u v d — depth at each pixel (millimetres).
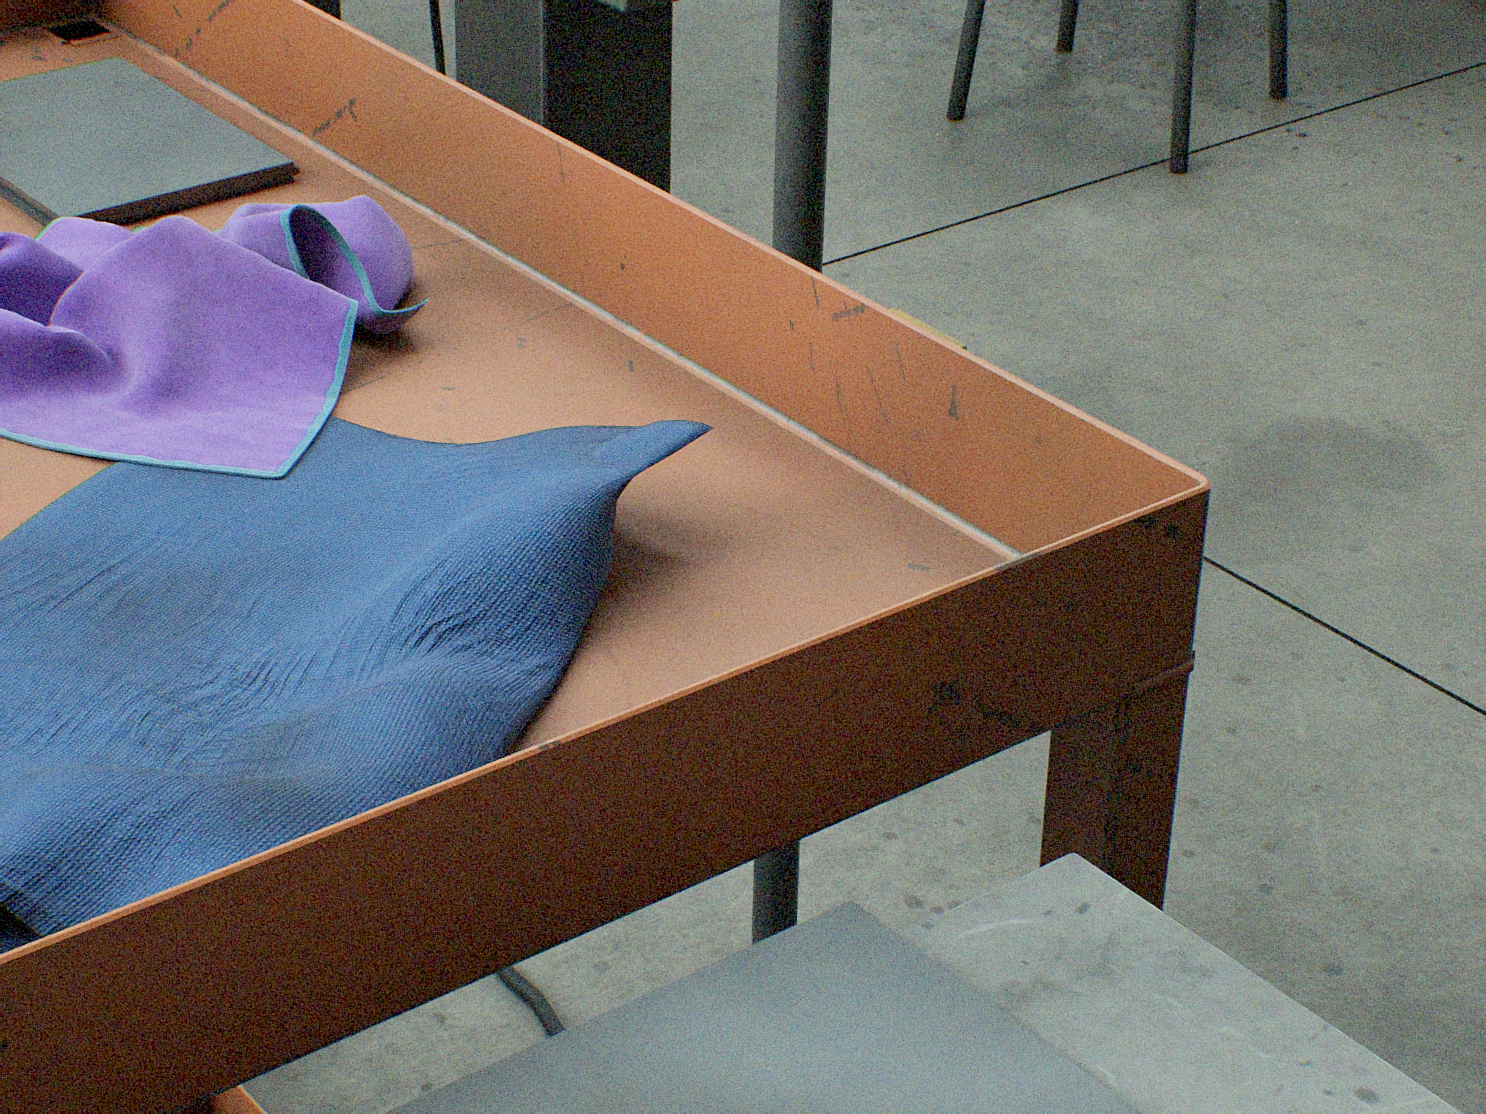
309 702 859
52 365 1038
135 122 1242
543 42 2198
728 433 1030
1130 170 3373
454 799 735
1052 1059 736
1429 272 3145
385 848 727
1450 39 3775
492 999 2045
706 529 971
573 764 756
